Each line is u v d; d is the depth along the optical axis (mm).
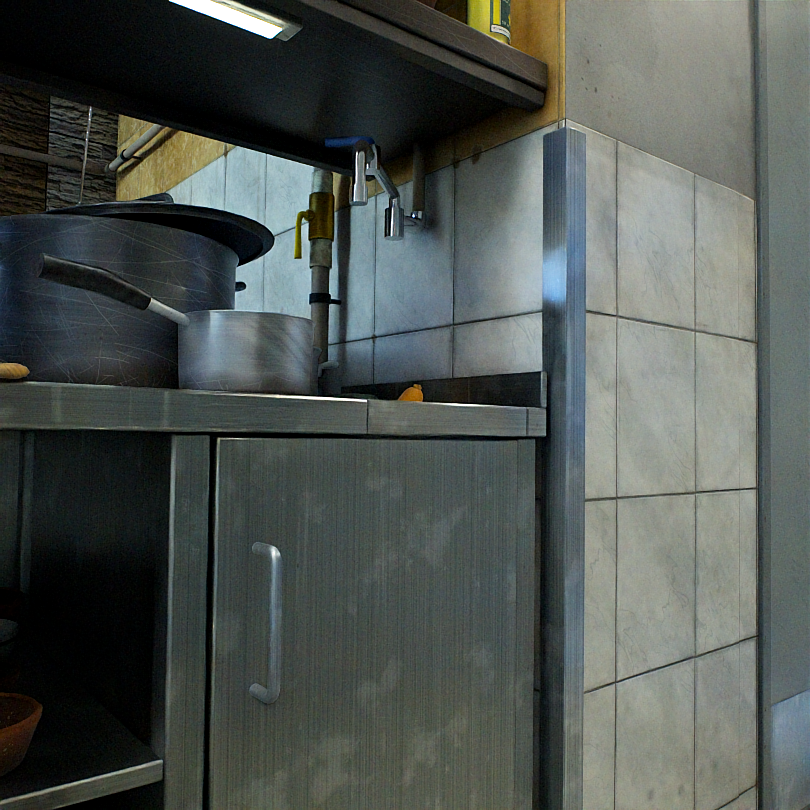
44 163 2407
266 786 753
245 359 773
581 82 1053
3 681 774
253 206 1748
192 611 715
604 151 1081
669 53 1196
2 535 1189
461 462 929
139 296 747
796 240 1656
